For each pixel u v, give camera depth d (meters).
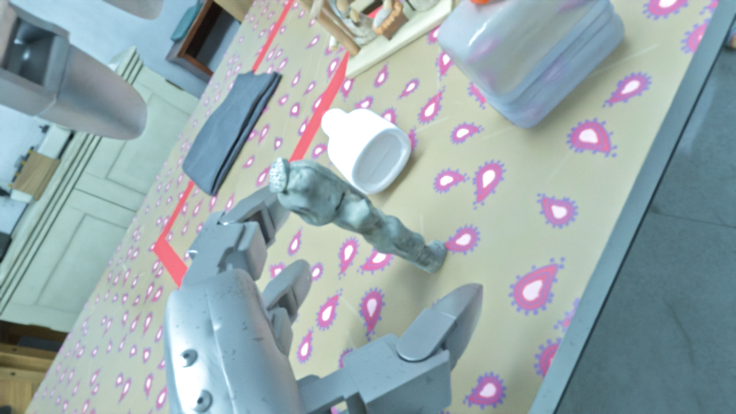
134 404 0.503
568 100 0.263
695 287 0.849
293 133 0.505
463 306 0.178
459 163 0.304
